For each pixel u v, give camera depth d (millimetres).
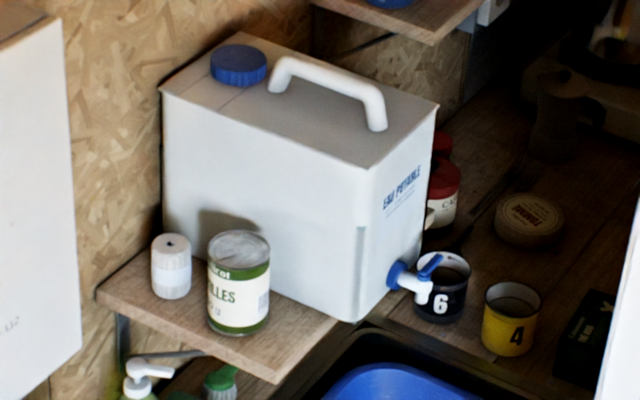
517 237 2404
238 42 1886
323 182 1720
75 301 1528
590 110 2691
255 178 1774
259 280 1749
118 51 1706
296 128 1737
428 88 2591
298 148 1713
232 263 1735
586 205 2533
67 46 1618
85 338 1871
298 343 1787
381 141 1729
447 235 2435
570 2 3107
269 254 1748
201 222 1862
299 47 2100
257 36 1981
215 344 1777
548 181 2583
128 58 1729
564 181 2586
